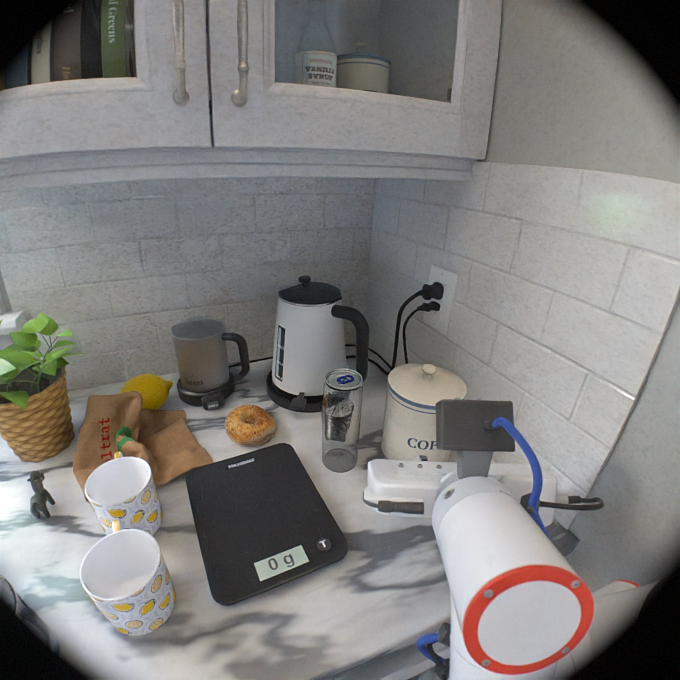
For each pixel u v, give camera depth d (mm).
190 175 399
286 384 693
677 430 329
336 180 769
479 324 578
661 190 308
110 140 339
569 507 278
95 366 735
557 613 180
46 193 577
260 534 442
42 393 506
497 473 376
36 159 335
